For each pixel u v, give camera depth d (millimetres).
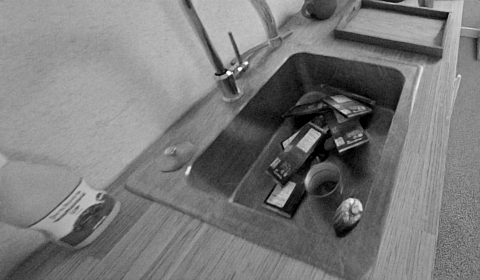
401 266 401
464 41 2415
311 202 638
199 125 610
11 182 338
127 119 528
